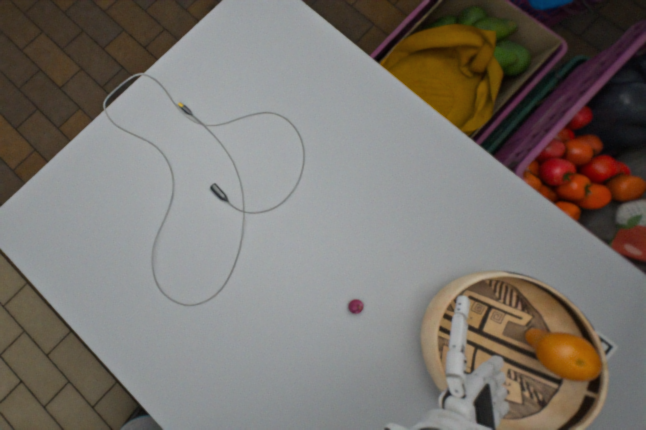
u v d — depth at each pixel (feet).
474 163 2.632
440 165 2.636
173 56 2.835
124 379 2.444
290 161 2.670
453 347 1.661
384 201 2.602
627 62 3.577
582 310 2.448
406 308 2.475
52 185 2.685
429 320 2.200
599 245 2.515
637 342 2.410
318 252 2.554
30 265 2.590
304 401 2.393
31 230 2.632
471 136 3.841
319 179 2.641
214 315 2.500
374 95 2.739
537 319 2.346
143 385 2.435
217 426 2.381
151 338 2.485
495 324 2.415
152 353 2.468
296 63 2.799
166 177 2.673
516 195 2.586
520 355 2.366
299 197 2.623
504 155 3.666
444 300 2.185
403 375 2.405
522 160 3.094
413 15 4.193
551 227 2.543
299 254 2.555
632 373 2.380
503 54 3.933
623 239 3.099
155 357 2.463
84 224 2.630
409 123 2.695
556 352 2.029
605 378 2.084
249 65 2.806
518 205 2.574
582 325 2.178
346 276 2.521
